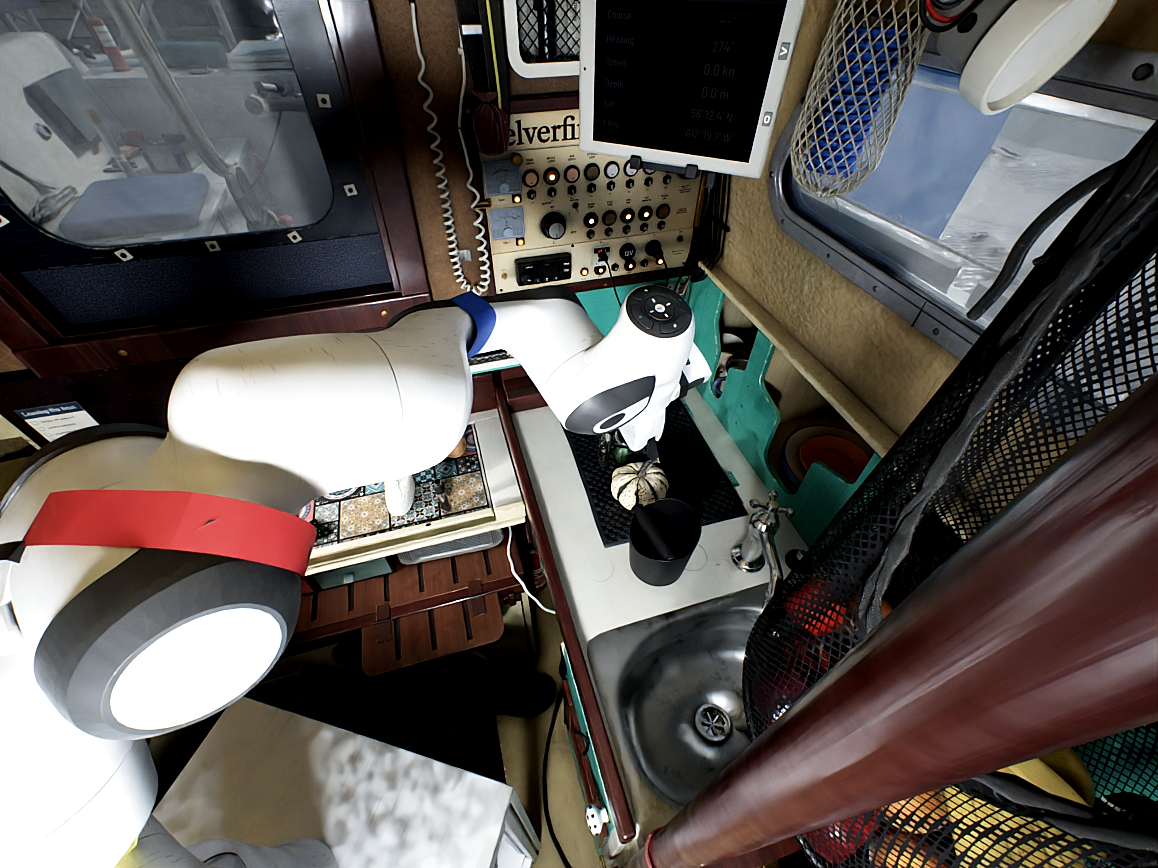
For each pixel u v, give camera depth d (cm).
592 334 53.7
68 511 25.6
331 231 89.6
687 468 106.2
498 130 78.0
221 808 70.5
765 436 99.2
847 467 100.8
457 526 100.6
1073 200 29.2
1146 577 6.6
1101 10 35.7
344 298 95.3
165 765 115.1
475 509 103.5
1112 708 7.8
